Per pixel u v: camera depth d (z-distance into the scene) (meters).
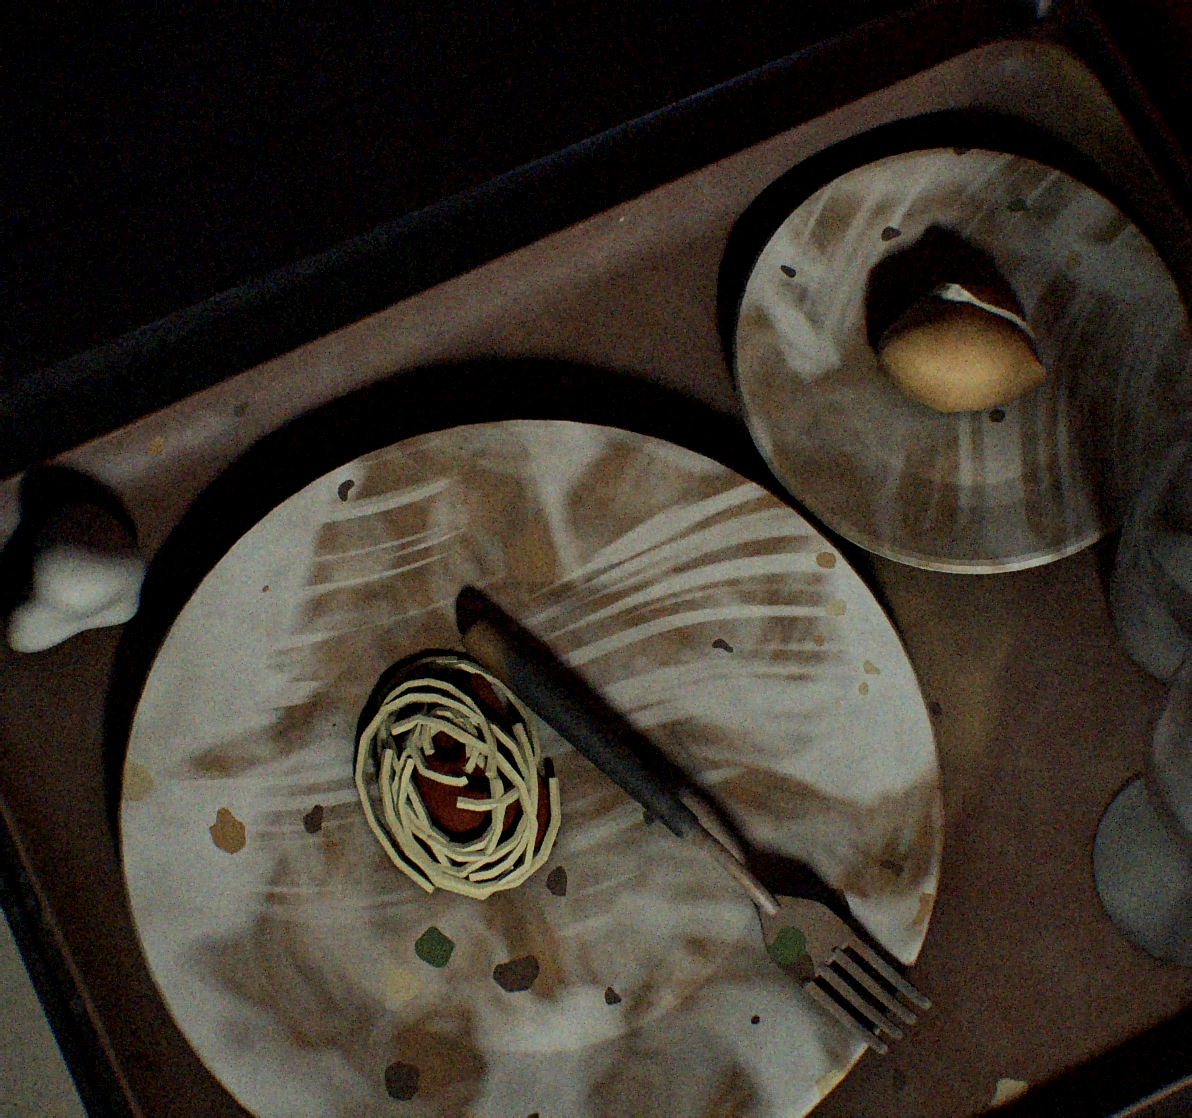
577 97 1.422
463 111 1.420
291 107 1.421
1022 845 0.946
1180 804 0.951
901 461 0.986
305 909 0.932
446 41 1.434
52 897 0.928
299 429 1.000
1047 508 0.974
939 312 0.978
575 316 1.014
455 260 1.025
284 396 0.999
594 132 1.415
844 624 0.953
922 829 0.926
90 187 1.407
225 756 0.944
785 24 1.436
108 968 0.929
